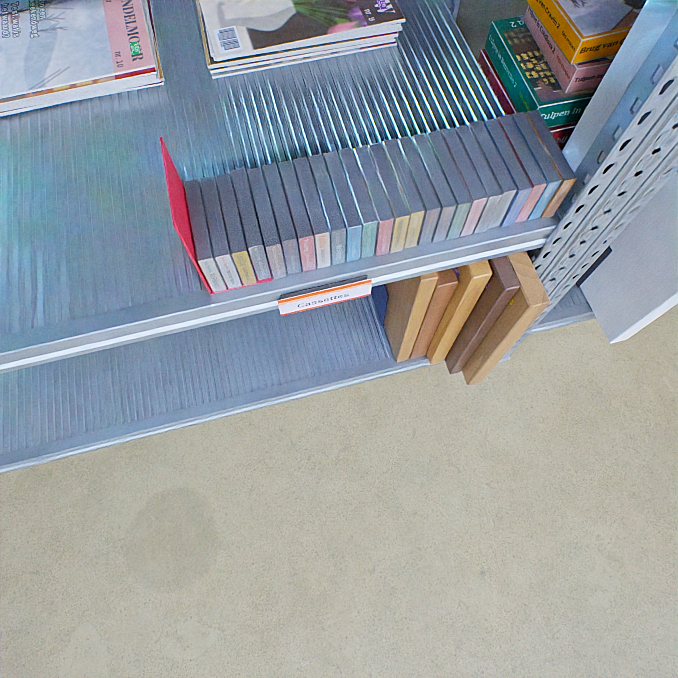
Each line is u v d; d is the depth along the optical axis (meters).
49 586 0.924
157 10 0.764
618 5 0.828
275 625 0.897
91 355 0.978
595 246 0.676
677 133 0.480
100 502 0.983
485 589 0.917
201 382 0.954
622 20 0.813
